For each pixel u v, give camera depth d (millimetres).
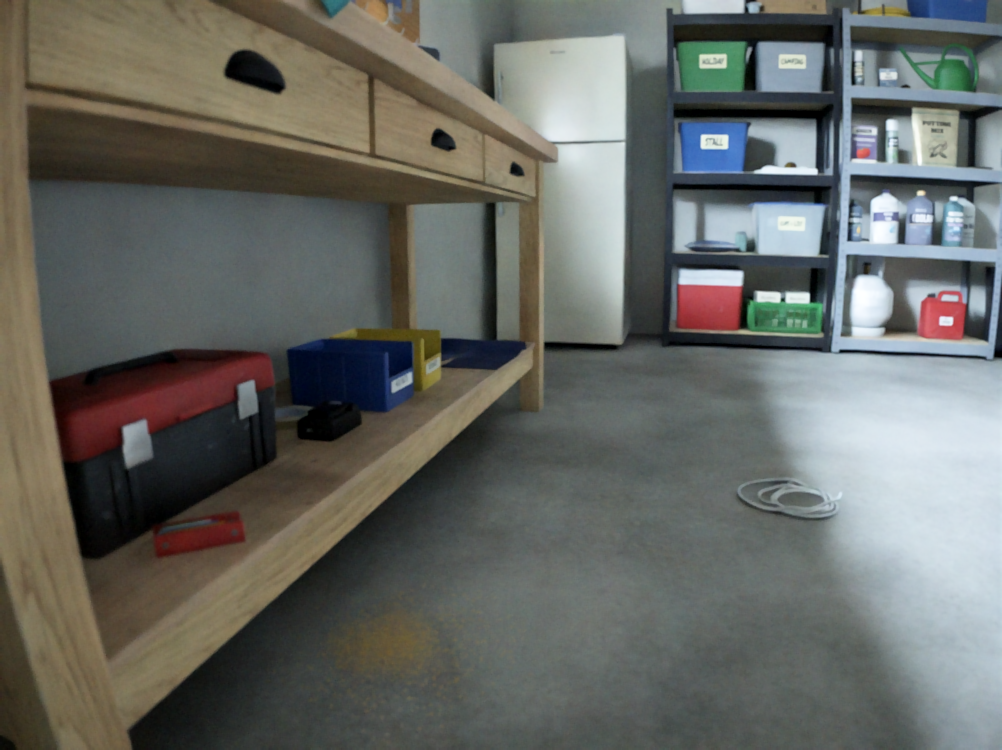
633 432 1999
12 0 368
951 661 830
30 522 421
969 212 3198
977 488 1459
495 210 3684
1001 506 1344
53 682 432
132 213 1176
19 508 412
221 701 798
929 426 1991
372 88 948
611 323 3356
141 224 1202
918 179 3419
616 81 3097
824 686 813
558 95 3181
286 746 726
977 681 778
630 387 2596
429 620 1010
